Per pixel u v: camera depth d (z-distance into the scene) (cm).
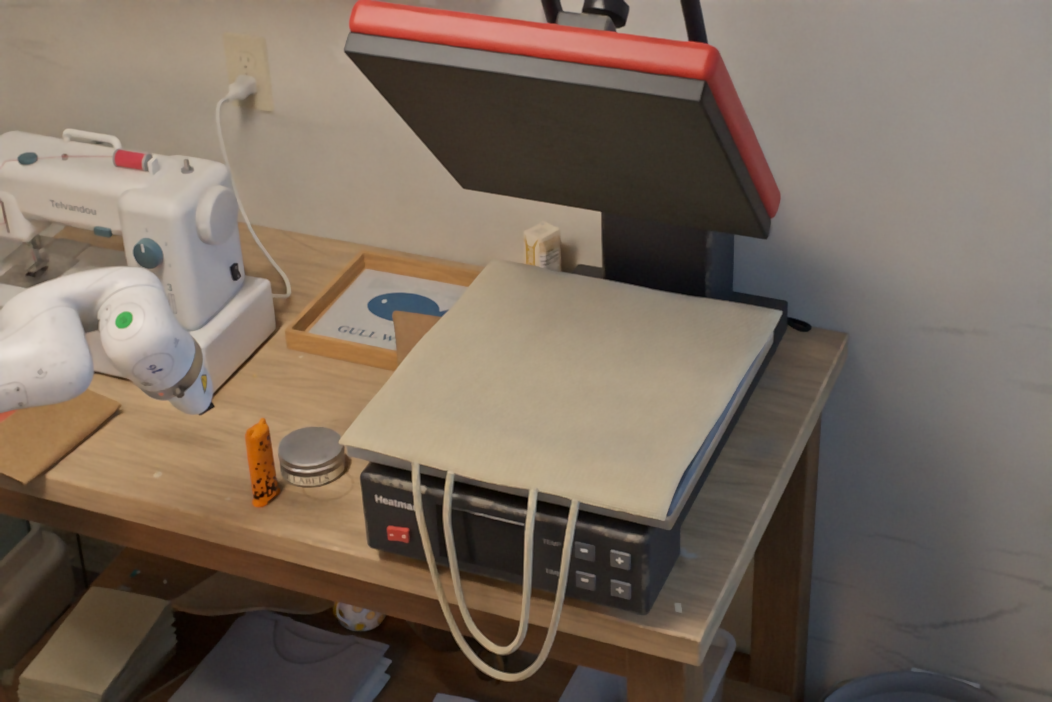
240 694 262.0
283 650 270.1
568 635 203.3
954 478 246.1
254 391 234.2
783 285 241.1
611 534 186.7
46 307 181.1
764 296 243.2
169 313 184.6
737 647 278.2
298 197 266.8
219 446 224.2
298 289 255.6
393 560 204.2
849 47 219.8
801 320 242.1
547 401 200.1
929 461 246.3
